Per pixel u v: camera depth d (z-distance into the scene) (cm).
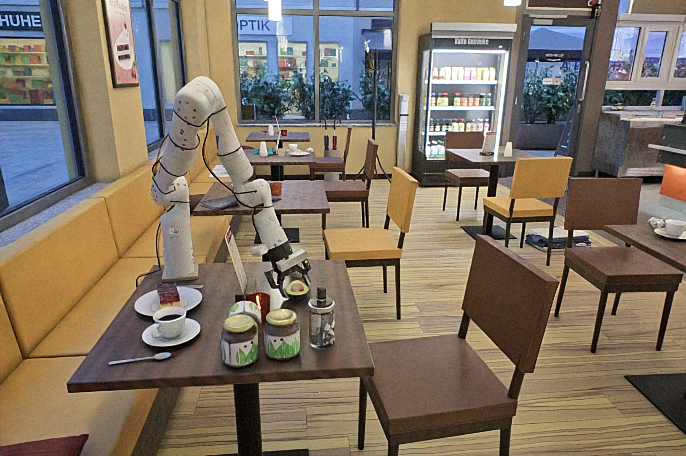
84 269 213.3
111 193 252.6
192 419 201.5
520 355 142.1
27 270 171.5
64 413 137.2
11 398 143.3
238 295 141.8
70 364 160.3
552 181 344.5
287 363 113.1
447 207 533.7
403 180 272.8
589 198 270.5
